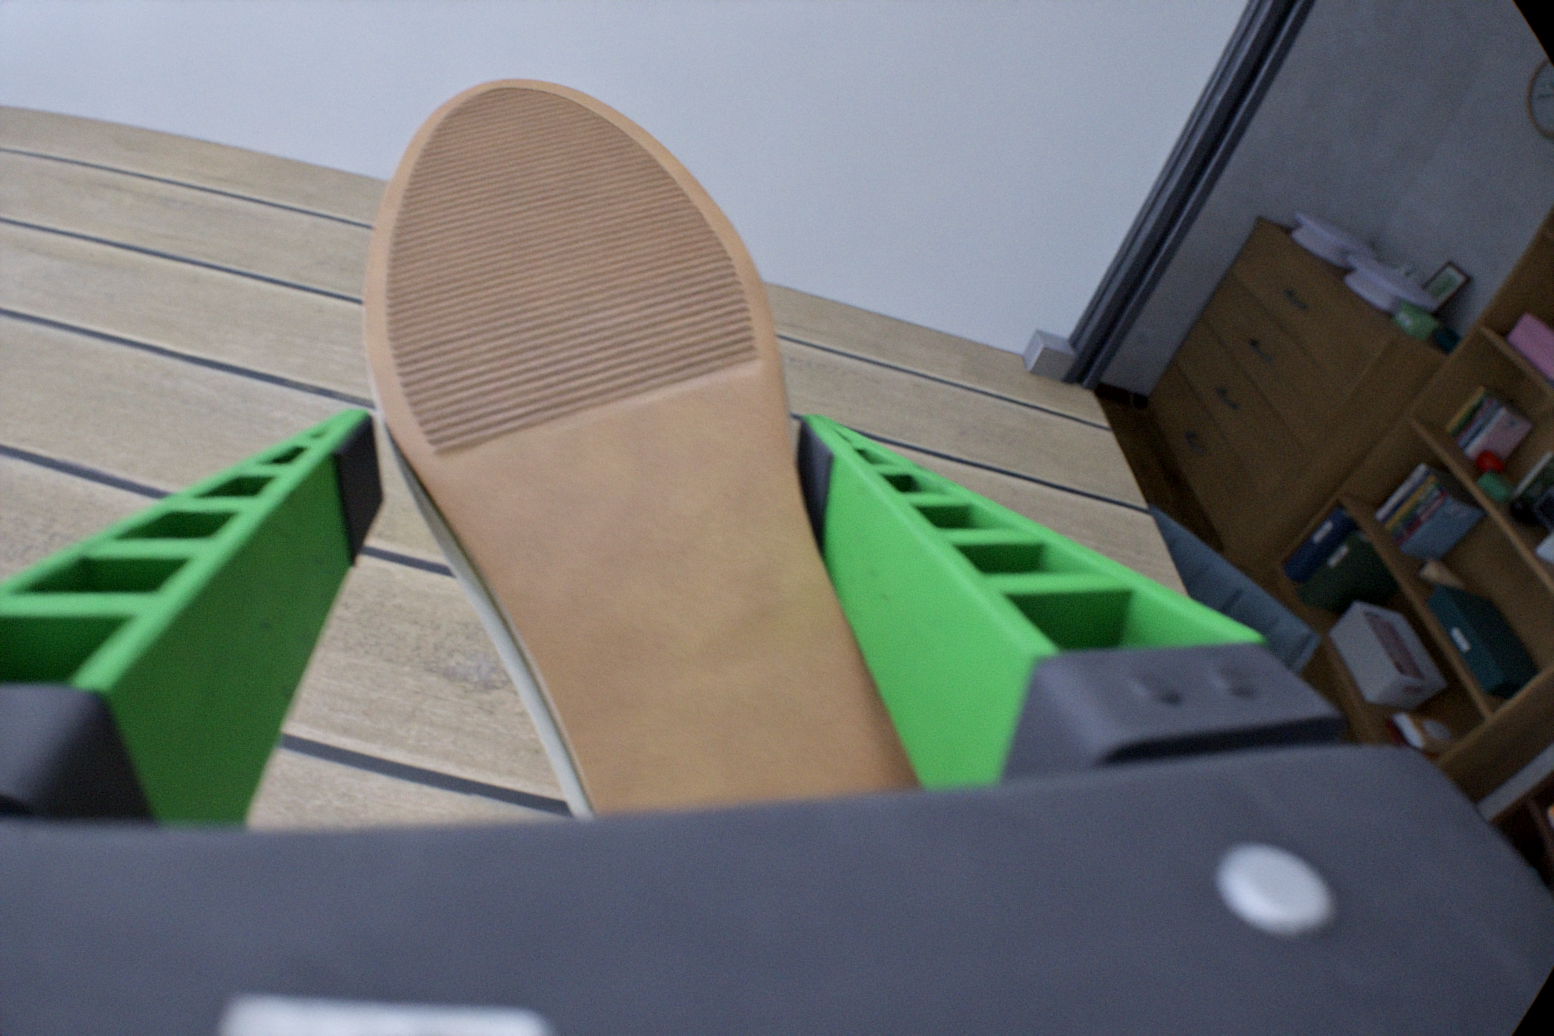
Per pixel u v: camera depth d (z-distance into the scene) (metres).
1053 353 0.837
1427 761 0.057
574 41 0.713
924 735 0.097
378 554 0.450
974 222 0.793
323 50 0.728
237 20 0.711
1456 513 1.827
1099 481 0.720
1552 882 1.409
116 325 0.536
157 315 0.556
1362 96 2.155
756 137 0.758
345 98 0.759
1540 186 1.791
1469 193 2.062
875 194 0.784
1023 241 0.800
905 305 0.858
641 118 0.755
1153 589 0.088
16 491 0.409
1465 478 1.693
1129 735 0.063
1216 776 0.052
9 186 0.640
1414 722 1.741
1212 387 2.502
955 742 0.089
